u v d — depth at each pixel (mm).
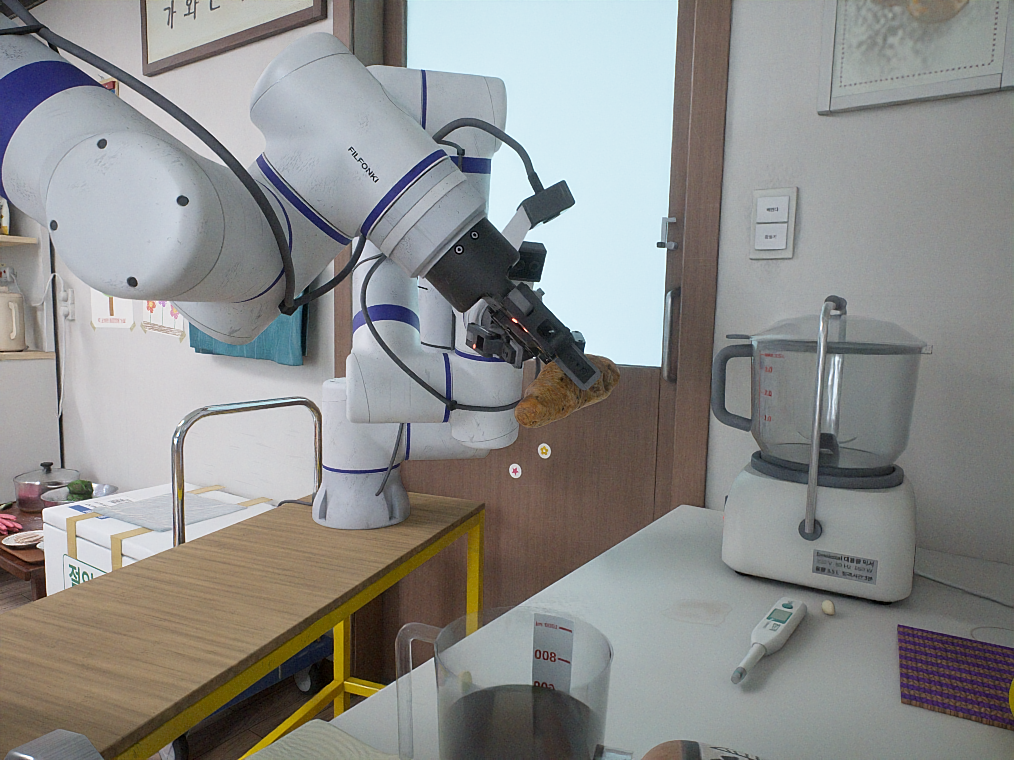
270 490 2015
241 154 1973
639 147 1421
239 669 835
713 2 1179
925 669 666
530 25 1546
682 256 1370
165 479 2347
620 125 1441
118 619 936
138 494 2002
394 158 538
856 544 816
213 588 1045
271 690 1895
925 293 1044
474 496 1721
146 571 1105
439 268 570
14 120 404
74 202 397
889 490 835
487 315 821
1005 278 987
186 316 560
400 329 961
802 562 849
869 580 811
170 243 396
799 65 1120
